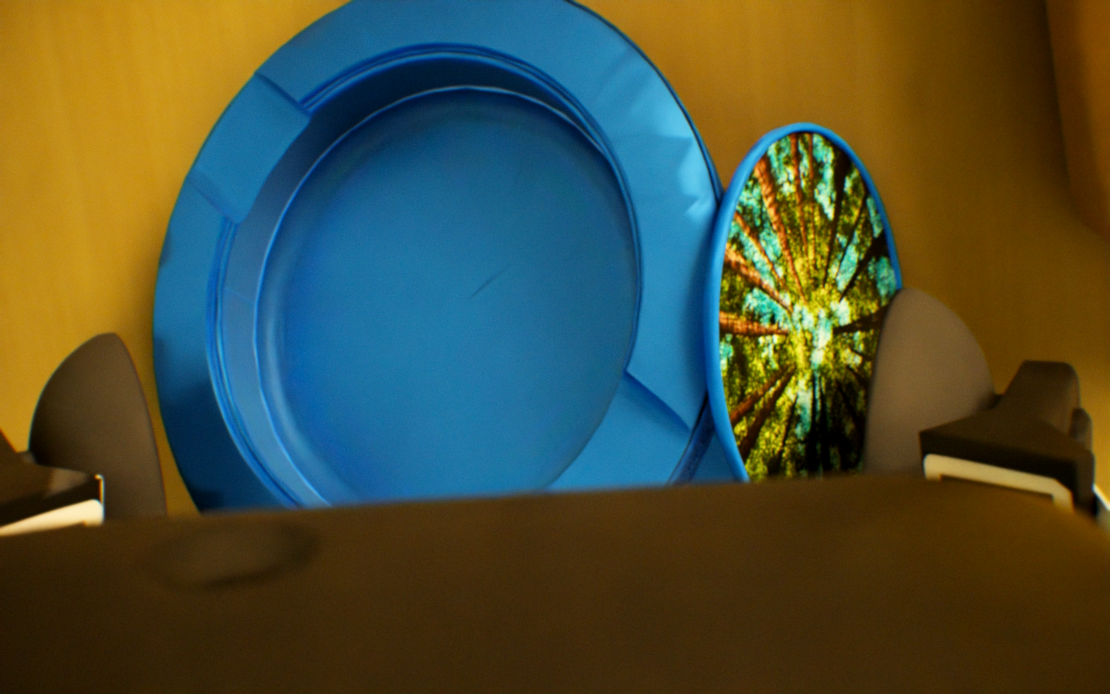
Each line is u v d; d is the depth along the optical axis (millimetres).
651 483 204
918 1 234
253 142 232
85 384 202
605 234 225
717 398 200
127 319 253
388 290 234
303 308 238
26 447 259
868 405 198
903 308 206
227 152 233
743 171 206
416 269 233
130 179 248
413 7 225
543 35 218
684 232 207
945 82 236
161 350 229
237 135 233
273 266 239
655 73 213
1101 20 207
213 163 234
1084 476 169
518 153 232
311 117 229
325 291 237
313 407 235
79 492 178
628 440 206
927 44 235
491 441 225
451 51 222
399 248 235
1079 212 229
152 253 251
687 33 237
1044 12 233
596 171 227
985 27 234
